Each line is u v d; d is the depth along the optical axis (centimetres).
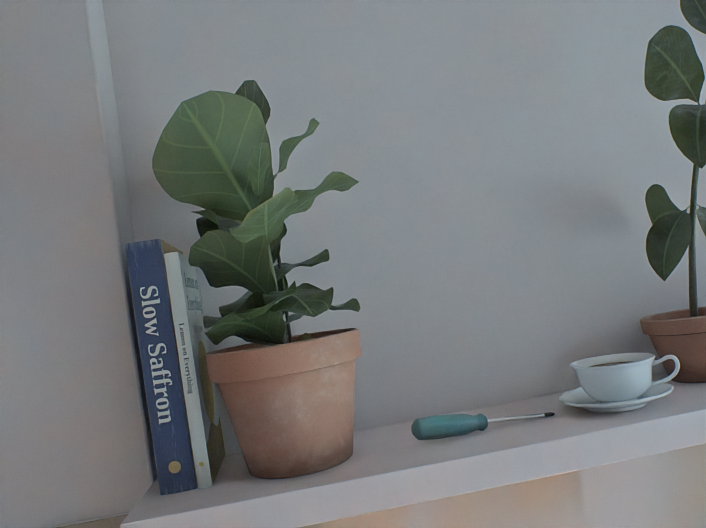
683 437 75.1
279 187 99.2
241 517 69.0
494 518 97.7
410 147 102.0
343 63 102.1
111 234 86.7
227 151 78.0
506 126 104.1
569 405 90.2
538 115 104.8
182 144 75.0
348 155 100.8
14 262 85.0
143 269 78.9
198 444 77.6
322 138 100.6
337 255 99.2
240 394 75.7
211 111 75.2
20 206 85.7
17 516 82.2
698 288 105.1
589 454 73.7
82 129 87.5
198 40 99.9
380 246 100.1
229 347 88.4
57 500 82.9
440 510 97.0
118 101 97.8
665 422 75.1
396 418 98.0
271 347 73.3
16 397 83.5
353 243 99.7
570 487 99.4
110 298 85.9
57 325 84.9
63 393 84.2
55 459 83.3
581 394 89.8
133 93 98.1
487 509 97.7
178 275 79.2
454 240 101.4
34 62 87.6
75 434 83.9
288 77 100.9
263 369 73.2
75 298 85.4
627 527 99.8
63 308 85.1
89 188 86.9
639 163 106.0
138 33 99.0
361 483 70.7
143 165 97.3
